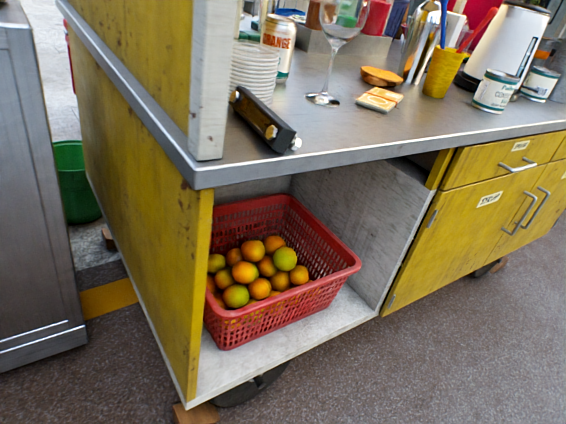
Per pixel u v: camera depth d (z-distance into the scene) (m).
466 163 0.810
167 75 0.496
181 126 0.488
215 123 0.416
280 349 0.888
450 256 1.091
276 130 0.472
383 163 0.919
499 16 0.963
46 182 0.772
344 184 1.047
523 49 0.953
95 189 1.238
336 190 1.079
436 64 0.863
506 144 0.871
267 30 0.696
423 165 0.880
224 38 0.369
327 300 0.981
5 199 0.748
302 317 0.966
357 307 1.045
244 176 0.464
